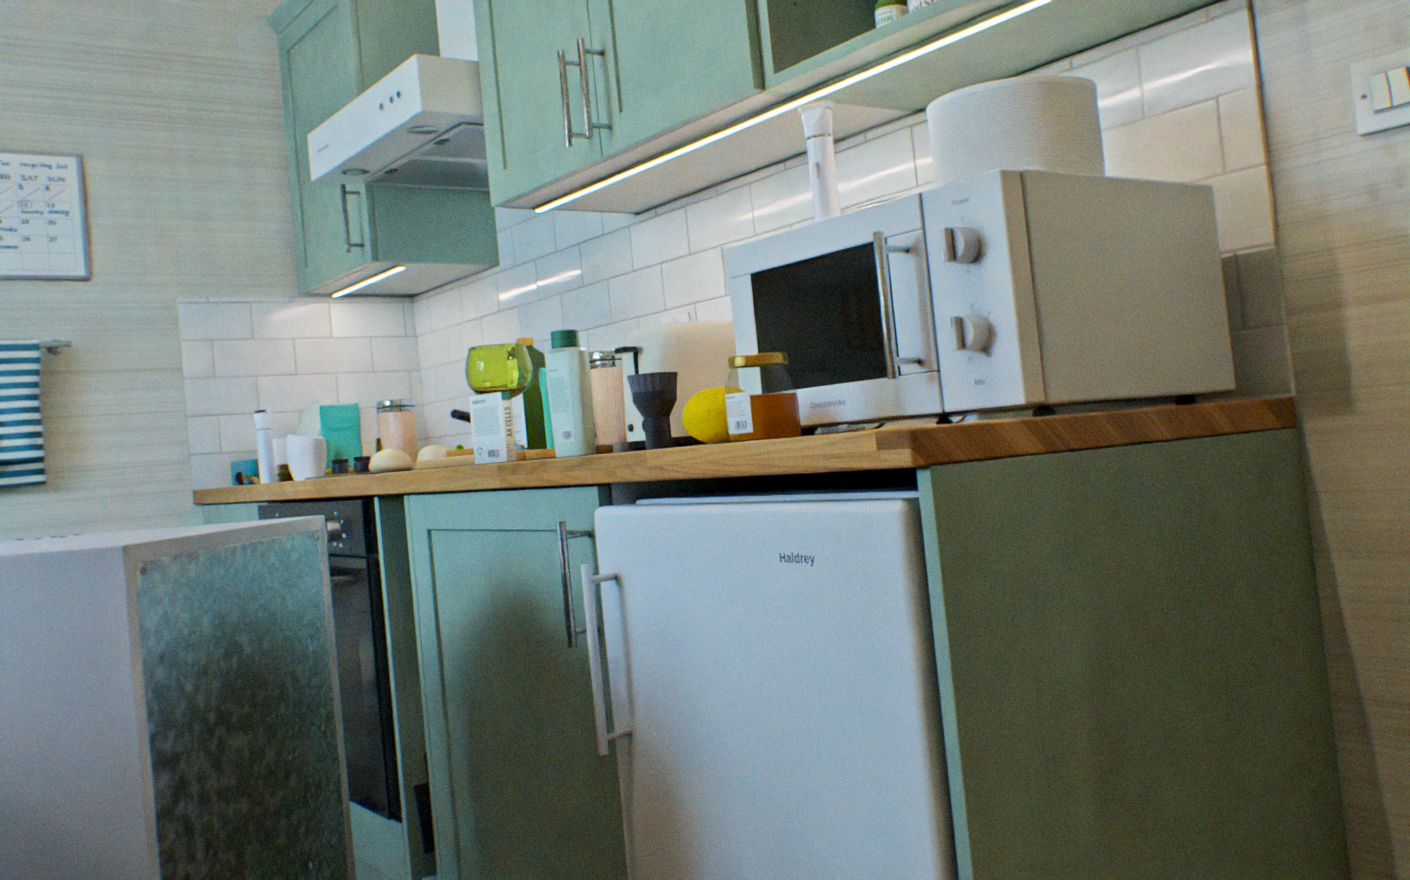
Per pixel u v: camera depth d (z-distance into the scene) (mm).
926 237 1359
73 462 2971
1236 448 1406
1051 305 1296
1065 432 1245
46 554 1270
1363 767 1444
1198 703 1327
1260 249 1499
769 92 1761
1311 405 1469
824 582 1235
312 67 3133
